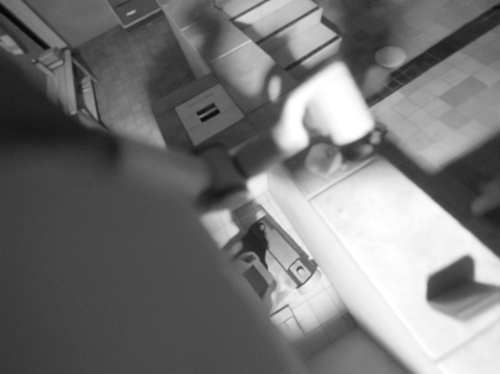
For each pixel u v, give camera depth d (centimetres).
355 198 51.8
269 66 80.8
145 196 6.4
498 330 36.6
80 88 228.8
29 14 257.0
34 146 9.2
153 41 276.0
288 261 106.3
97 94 246.5
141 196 6.3
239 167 31.7
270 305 5.8
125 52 278.3
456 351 36.7
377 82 25.9
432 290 40.9
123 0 268.7
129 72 253.7
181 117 78.2
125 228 5.0
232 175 29.8
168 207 6.6
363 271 45.8
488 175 24.4
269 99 73.0
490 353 35.6
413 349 49.0
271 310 5.7
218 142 32.7
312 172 57.2
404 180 51.3
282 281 104.7
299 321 109.2
